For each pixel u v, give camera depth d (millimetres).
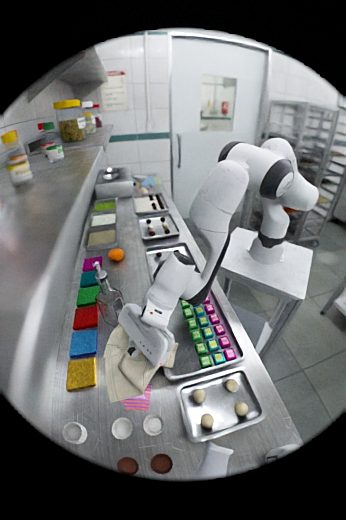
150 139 1753
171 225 1174
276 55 1485
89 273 828
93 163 390
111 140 1674
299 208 720
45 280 129
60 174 334
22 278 129
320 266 2173
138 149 1780
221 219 484
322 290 1885
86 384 487
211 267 555
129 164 1841
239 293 1873
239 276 883
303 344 1448
